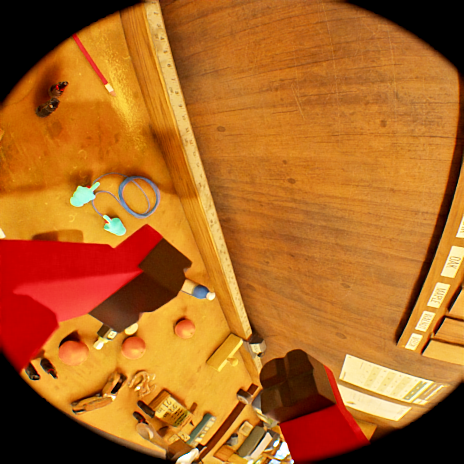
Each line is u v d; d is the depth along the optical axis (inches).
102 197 15.64
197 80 16.42
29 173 11.87
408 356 21.05
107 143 15.11
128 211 17.15
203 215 20.49
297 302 25.40
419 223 14.05
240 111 16.19
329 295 22.11
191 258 23.76
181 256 2.08
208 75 15.75
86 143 14.04
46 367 12.86
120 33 13.52
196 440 28.71
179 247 22.19
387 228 15.41
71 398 15.36
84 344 14.73
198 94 17.09
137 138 16.76
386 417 30.88
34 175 12.10
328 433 2.04
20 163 11.38
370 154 13.41
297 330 28.75
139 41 13.51
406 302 17.82
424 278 15.86
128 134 16.14
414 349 19.42
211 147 19.43
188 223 22.48
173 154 18.04
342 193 15.76
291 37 11.77
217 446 35.82
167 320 22.67
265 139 16.47
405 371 22.53
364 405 31.78
